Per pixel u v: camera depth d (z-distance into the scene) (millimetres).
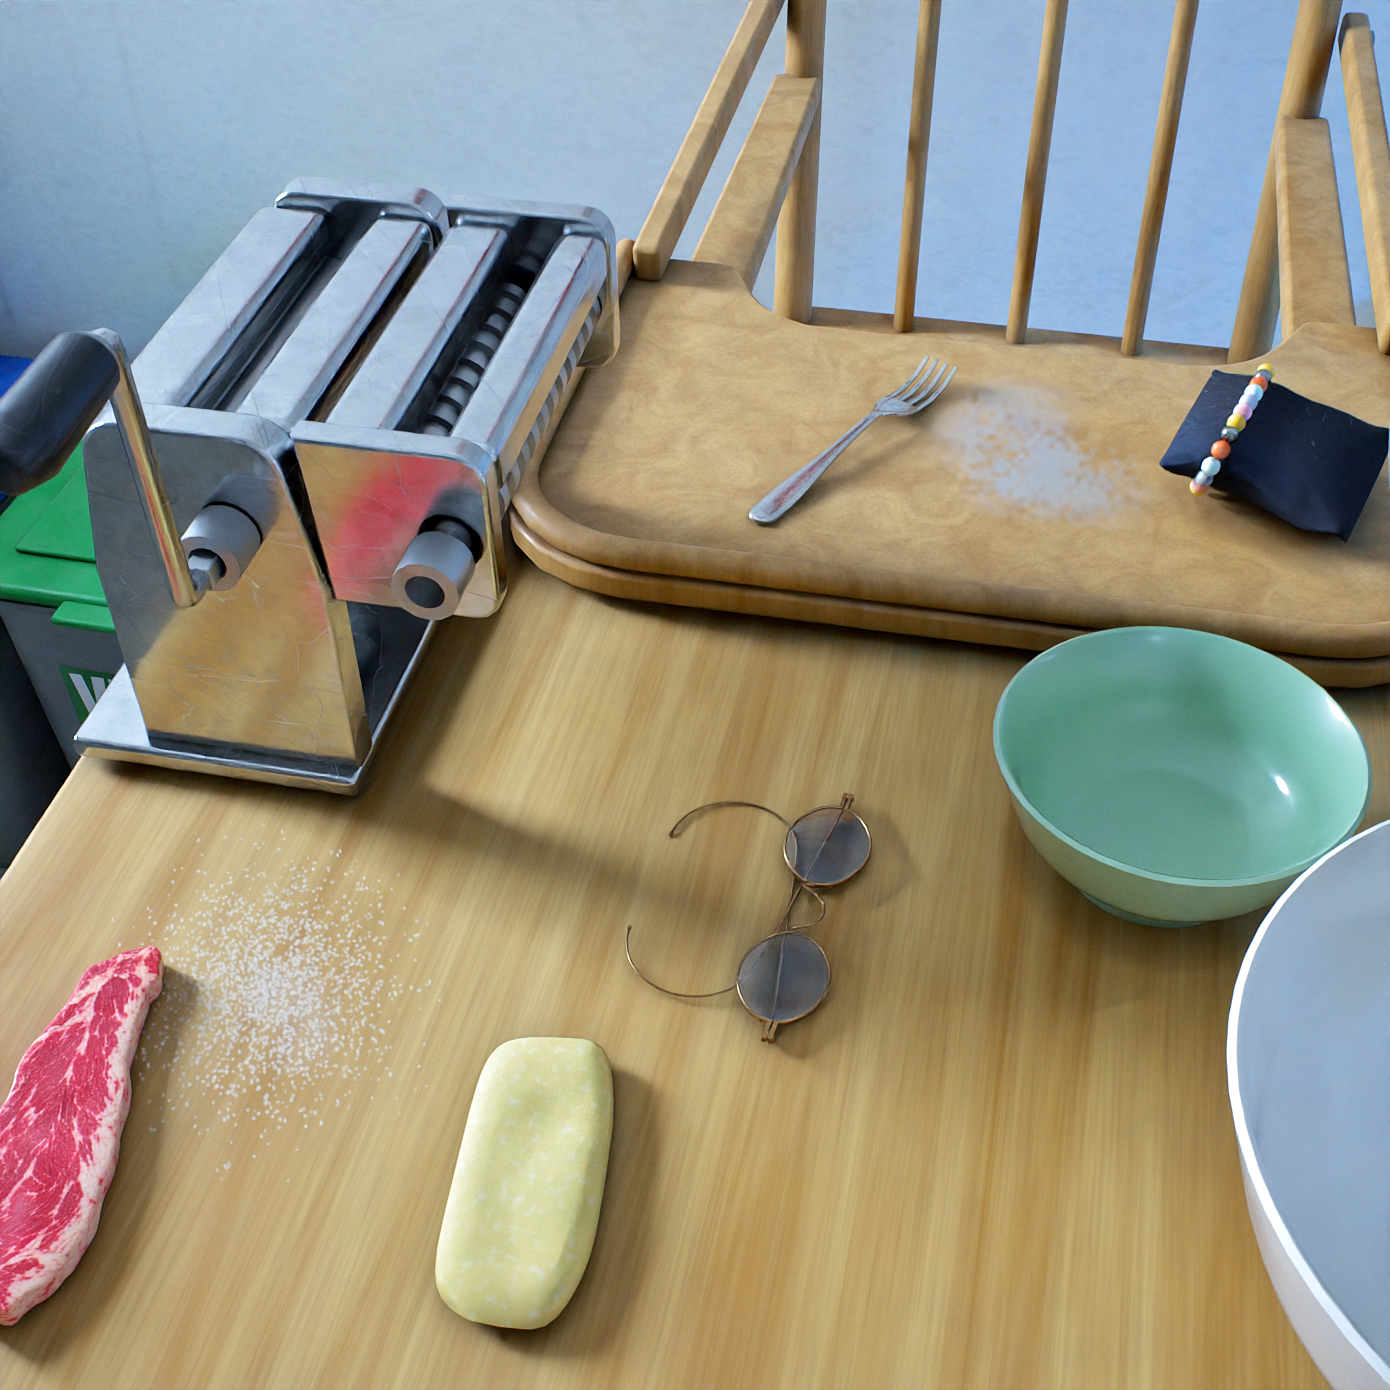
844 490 815
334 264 738
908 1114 592
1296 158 1087
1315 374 882
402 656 743
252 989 633
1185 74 1136
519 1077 589
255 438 598
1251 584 762
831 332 915
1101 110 1297
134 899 665
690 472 827
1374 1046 567
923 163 1203
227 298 673
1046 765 678
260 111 1442
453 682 752
